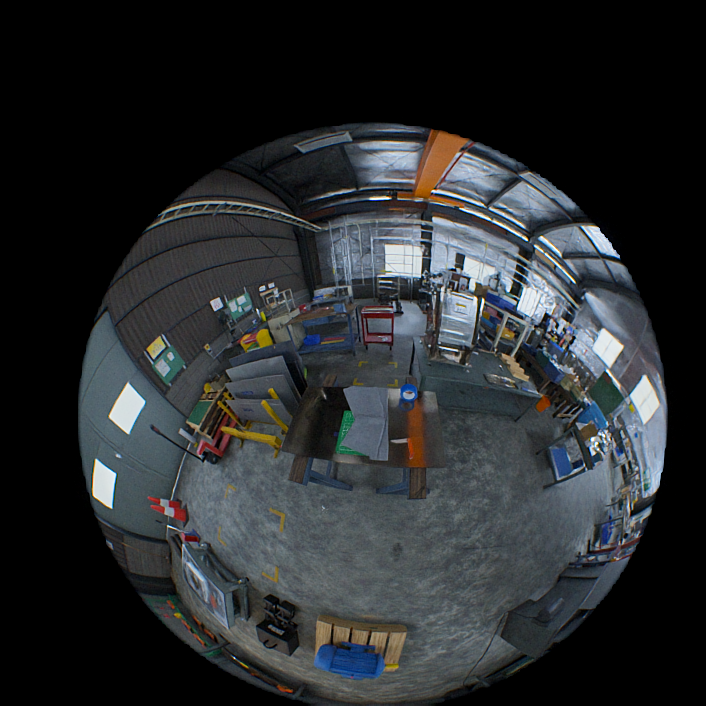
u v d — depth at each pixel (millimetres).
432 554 856
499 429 1533
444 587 602
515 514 873
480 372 1263
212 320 1591
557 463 832
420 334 3022
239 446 1526
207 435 1499
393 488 980
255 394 1469
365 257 4053
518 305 3655
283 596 509
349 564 848
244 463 1415
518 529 752
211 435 1495
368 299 5771
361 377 2159
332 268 4525
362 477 1360
